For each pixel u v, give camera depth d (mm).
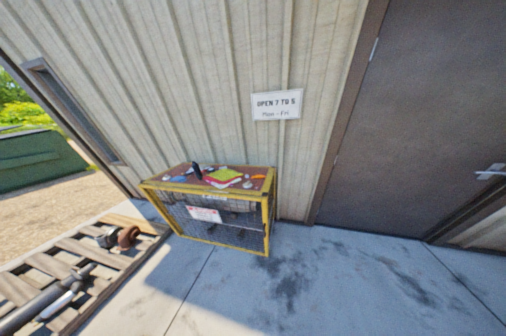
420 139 772
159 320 813
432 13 521
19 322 720
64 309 816
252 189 749
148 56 842
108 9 748
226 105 904
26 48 1025
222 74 799
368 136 829
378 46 604
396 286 901
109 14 759
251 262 1103
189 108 984
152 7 695
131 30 768
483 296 830
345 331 731
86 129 1452
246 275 1015
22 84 1211
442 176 860
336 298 861
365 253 1118
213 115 965
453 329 716
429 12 521
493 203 819
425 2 511
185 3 653
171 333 761
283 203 1348
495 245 1029
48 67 1036
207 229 1293
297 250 1176
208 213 919
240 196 713
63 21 840
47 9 826
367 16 524
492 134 684
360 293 877
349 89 668
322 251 1155
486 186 831
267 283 959
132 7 717
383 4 499
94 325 809
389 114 739
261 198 686
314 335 724
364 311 799
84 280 962
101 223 1599
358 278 956
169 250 1247
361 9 526
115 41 838
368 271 993
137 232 1276
